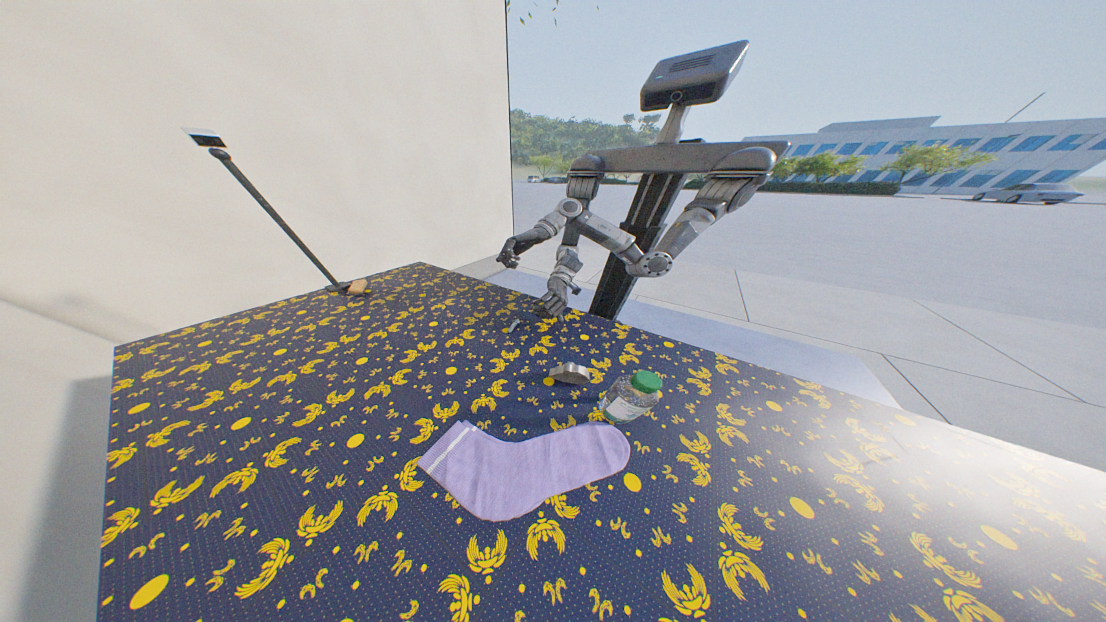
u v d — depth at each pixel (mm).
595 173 688
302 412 347
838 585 206
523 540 228
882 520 246
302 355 456
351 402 364
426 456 292
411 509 248
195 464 284
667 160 571
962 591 204
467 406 360
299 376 409
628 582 206
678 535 233
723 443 315
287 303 637
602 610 192
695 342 1530
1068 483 279
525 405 363
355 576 206
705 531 236
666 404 368
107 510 244
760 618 190
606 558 218
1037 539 234
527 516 245
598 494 262
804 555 222
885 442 319
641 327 1676
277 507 248
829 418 351
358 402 364
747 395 386
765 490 268
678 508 252
